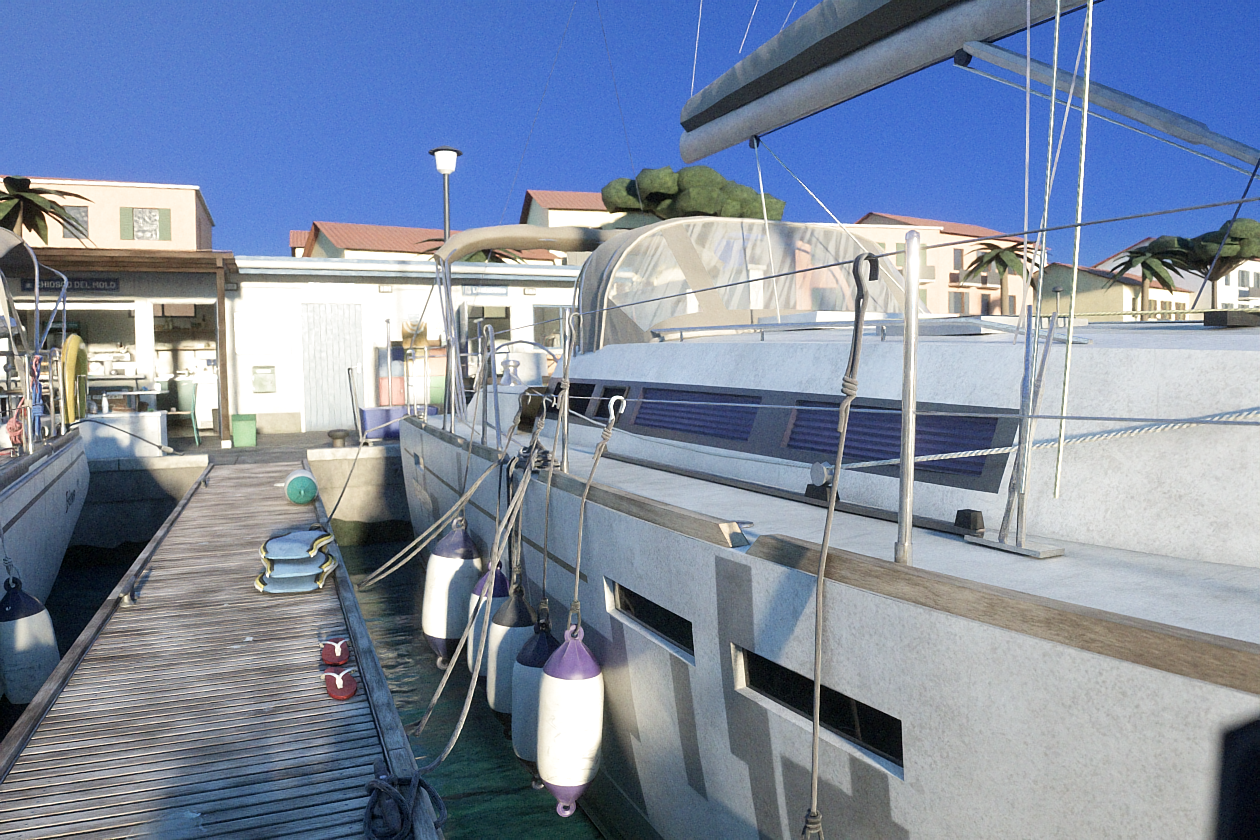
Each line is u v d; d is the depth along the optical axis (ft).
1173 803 3.324
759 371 9.968
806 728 5.392
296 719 7.205
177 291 40.161
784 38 14.877
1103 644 3.588
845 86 13.657
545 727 8.335
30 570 12.206
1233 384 5.126
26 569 11.811
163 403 48.827
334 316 43.222
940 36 11.581
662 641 7.216
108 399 39.061
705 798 6.904
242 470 26.074
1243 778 0.549
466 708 7.422
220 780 6.067
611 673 8.410
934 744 4.405
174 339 50.645
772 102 15.555
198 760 6.388
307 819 5.542
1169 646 3.344
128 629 9.745
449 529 16.983
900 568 4.679
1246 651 3.104
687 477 9.835
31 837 5.201
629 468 10.946
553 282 47.933
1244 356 5.151
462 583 13.399
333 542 14.427
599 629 8.536
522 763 9.519
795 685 5.541
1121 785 3.517
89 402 27.015
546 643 9.526
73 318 48.336
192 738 6.788
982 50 10.998
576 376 16.009
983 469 6.422
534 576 10.668
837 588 4.995
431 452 18.389
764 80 15.516
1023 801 3.957
